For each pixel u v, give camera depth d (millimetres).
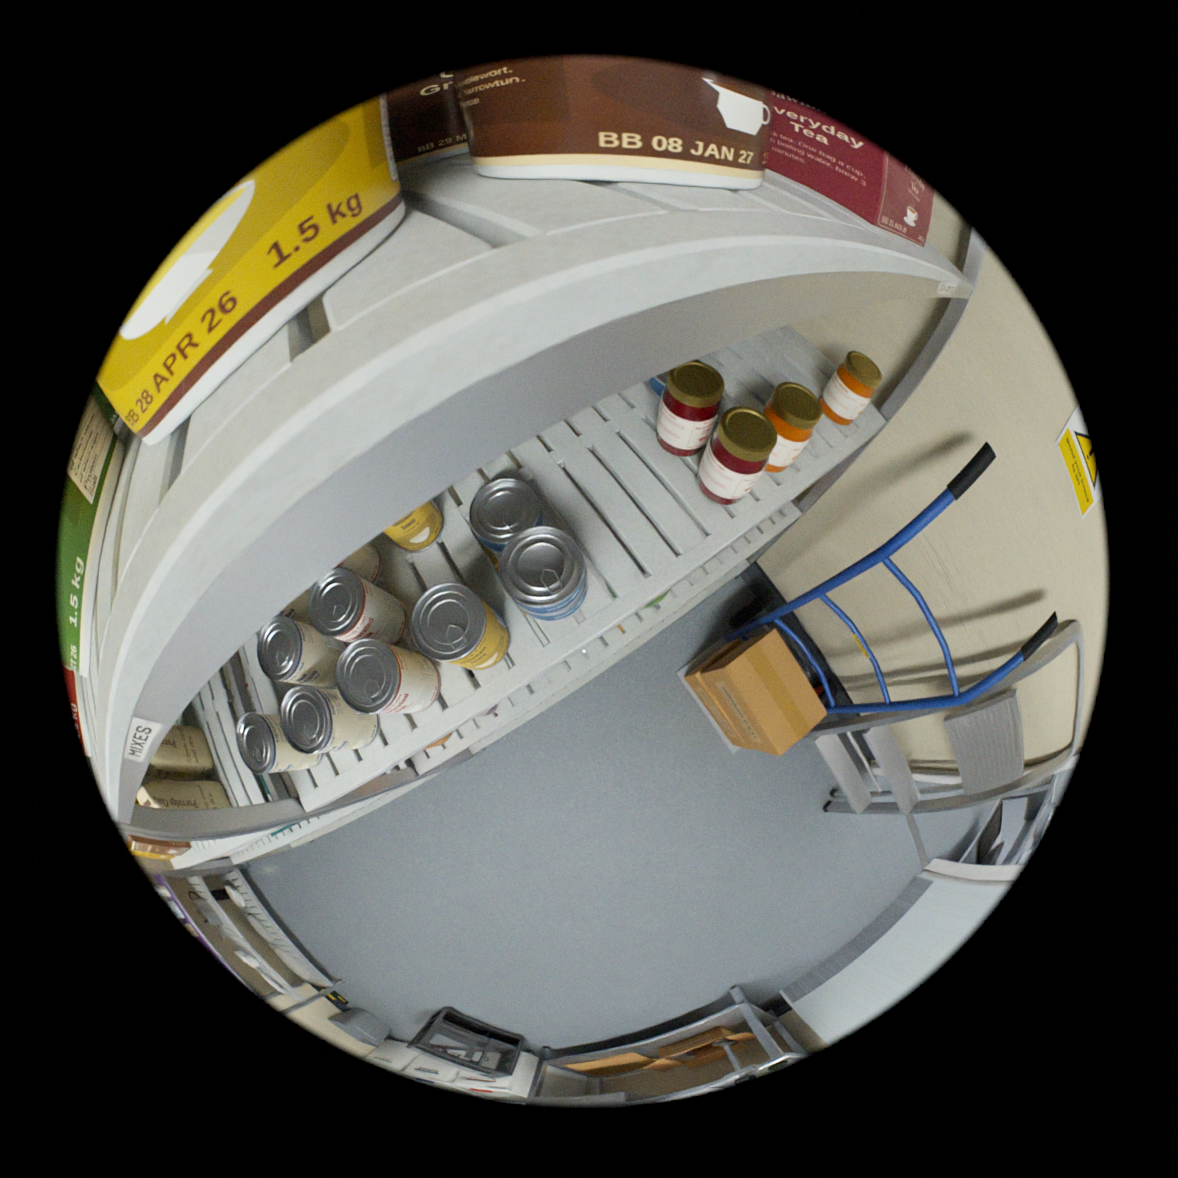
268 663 341
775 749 911
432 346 55
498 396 77
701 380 409
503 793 1280
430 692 409
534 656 444
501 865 1193
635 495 500
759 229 66
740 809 1226
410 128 78
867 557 583
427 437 75
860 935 882
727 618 1440
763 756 1281
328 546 81
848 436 525
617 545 479
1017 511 348
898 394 480
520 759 1317
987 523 445
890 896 969
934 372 407
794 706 940
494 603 463
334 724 330
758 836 1186
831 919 998
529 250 60
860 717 913
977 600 536
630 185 76
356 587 363
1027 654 309
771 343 591
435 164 123
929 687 785
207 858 320
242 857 658
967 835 962
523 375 76
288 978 551
